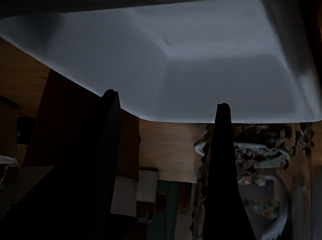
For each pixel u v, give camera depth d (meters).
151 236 1.139
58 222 0.097
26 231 0.095
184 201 4.512
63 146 0.227
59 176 0.104
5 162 0.426
